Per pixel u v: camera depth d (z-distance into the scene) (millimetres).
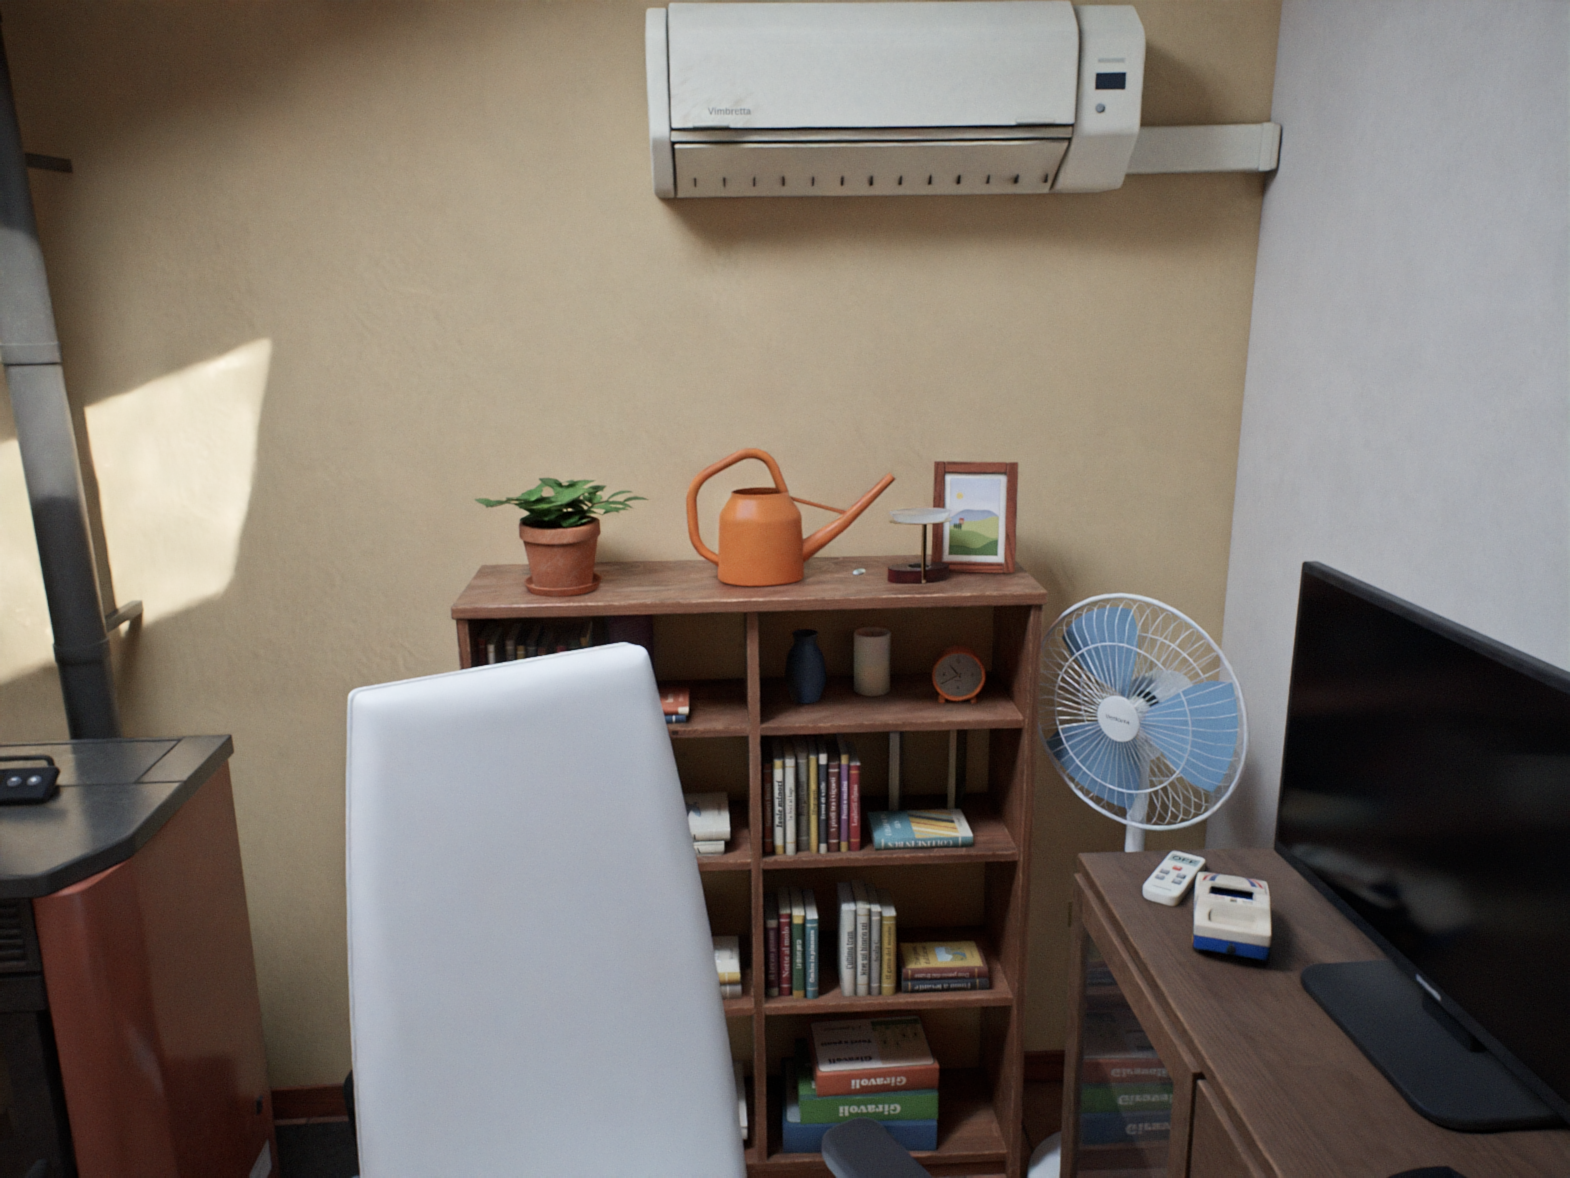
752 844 2250
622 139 2197
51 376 2024
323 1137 2603
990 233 2272
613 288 2262
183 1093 1926
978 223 2267
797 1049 2580
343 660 2418
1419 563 1805
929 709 2262
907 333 2311
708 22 1979
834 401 2337
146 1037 1818
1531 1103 1347
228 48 2129
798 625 2420
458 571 2384
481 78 2160
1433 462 1765
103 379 2259
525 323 2270
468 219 2219
